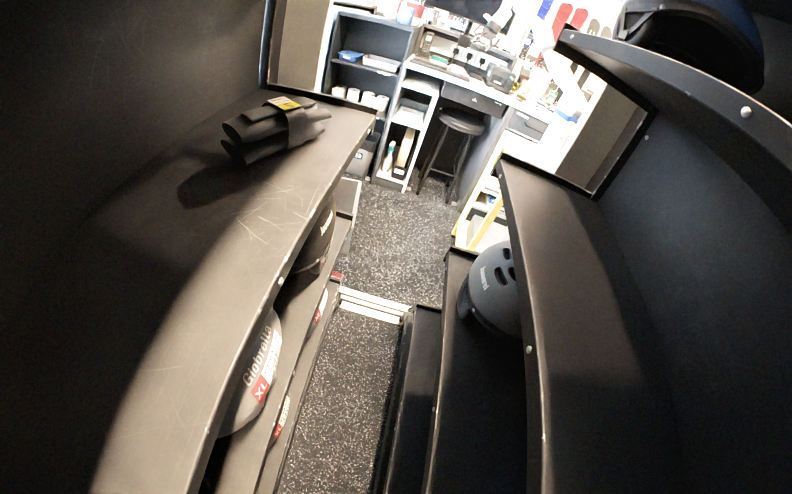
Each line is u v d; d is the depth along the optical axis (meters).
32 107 0.096
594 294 0.375
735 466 0.108
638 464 0.195
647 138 0.463
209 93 0.401
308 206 0.339
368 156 1.800
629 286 0.420
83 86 0.154
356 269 1.409
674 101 0.206
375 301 1.309
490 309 0.548
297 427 0.851
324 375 1.017
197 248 0.254
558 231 0.462
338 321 1.194
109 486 0.083
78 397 0.113
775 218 0.161
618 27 0.265
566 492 0.174
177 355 0.181
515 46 1.542
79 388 0.118
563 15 1.630
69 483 0.060
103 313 0.170
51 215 0.160
